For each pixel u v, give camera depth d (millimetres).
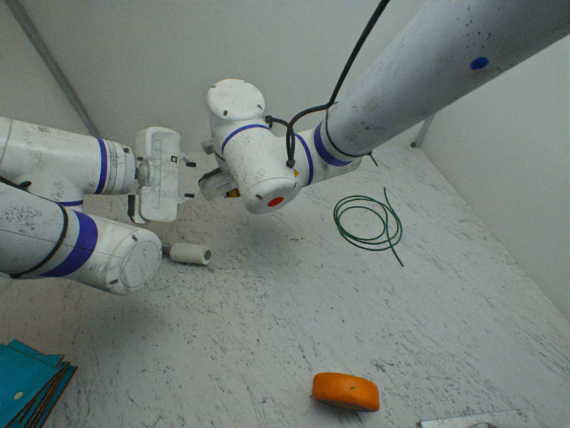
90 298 604
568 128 566
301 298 615
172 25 732
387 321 580
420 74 201
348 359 523
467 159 859
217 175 550
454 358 528
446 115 947
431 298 622
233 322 571
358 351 534
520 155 677
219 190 583
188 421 448
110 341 538
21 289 616
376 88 243
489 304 614
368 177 965
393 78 222
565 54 564
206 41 769
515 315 596
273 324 570
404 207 851
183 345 535
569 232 575
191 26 738
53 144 341
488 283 654
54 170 344
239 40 775
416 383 495
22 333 545
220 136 407
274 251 712
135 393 475
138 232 337
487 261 703
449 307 606
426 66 194
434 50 184
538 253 645
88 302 597
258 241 736
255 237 746
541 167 627
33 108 713
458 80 191
